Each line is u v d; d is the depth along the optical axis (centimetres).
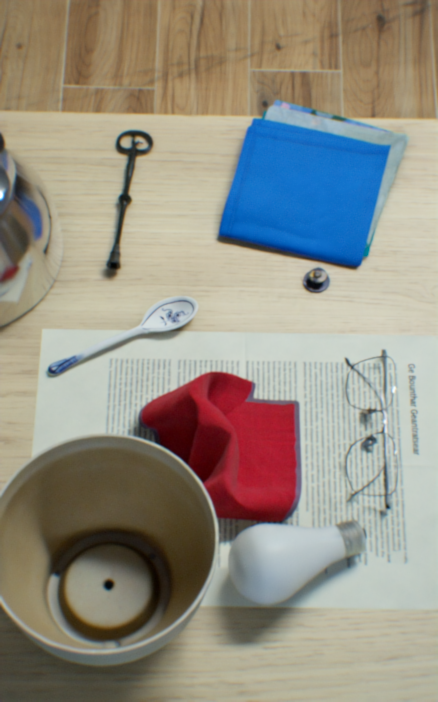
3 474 118.1
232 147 134.4
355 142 133.4
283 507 115.0
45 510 111.6
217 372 119.4
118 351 123.8
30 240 121.3
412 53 252.0
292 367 123.3
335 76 249.4
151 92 247.1
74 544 114.8
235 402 121.0
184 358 123.6
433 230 130.3
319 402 121.7
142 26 254.0
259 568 108.7
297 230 128.6
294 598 113.4
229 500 113.8
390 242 129.6
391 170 132.2
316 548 111.1
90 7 255.8
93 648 109.4
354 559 115.0
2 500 106.0
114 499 113.4
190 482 107.4
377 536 116.0
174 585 112.0
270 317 125.7
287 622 112.5
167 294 126.6
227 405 120.7
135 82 248.1
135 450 108.9
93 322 125.2
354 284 127.4
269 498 114.8
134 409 121.1
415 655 111.4
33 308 125.7
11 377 122.4
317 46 252.5
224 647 111.5
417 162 133.9
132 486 112.4
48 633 108.7
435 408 121.6
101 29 253.5
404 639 112.0
